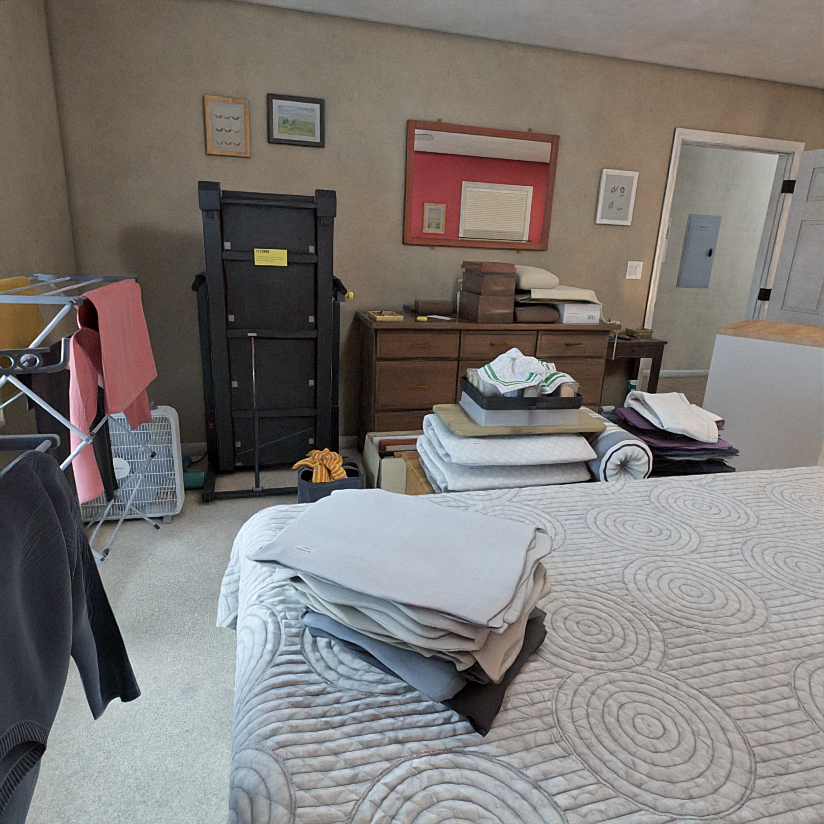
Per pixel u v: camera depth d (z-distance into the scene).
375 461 2.761
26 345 1.940
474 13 2.857
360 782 0.716
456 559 0.947
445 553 0.965
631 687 0.892
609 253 3.776
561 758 0.763
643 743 0.792
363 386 3.455
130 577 2.216
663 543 1.340
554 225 3.620
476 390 1.946
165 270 3.117
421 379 3.179
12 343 1.830
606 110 3.490
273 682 0.858
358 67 3.071
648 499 1.576
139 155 2.929
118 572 2.244
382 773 0.729
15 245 2.254
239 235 2.665
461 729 0.800
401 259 3.432
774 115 3.793
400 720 0.809
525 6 2.745
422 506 1.114
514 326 3.171
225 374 2.876
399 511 1.100
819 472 1.814
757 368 3.105
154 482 2.606
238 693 0.886
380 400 3.153
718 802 0.711
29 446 0.739
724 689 0.897
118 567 2.277
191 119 2.942
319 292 2.834
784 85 3.749
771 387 3.076
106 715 1.585
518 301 3.193
